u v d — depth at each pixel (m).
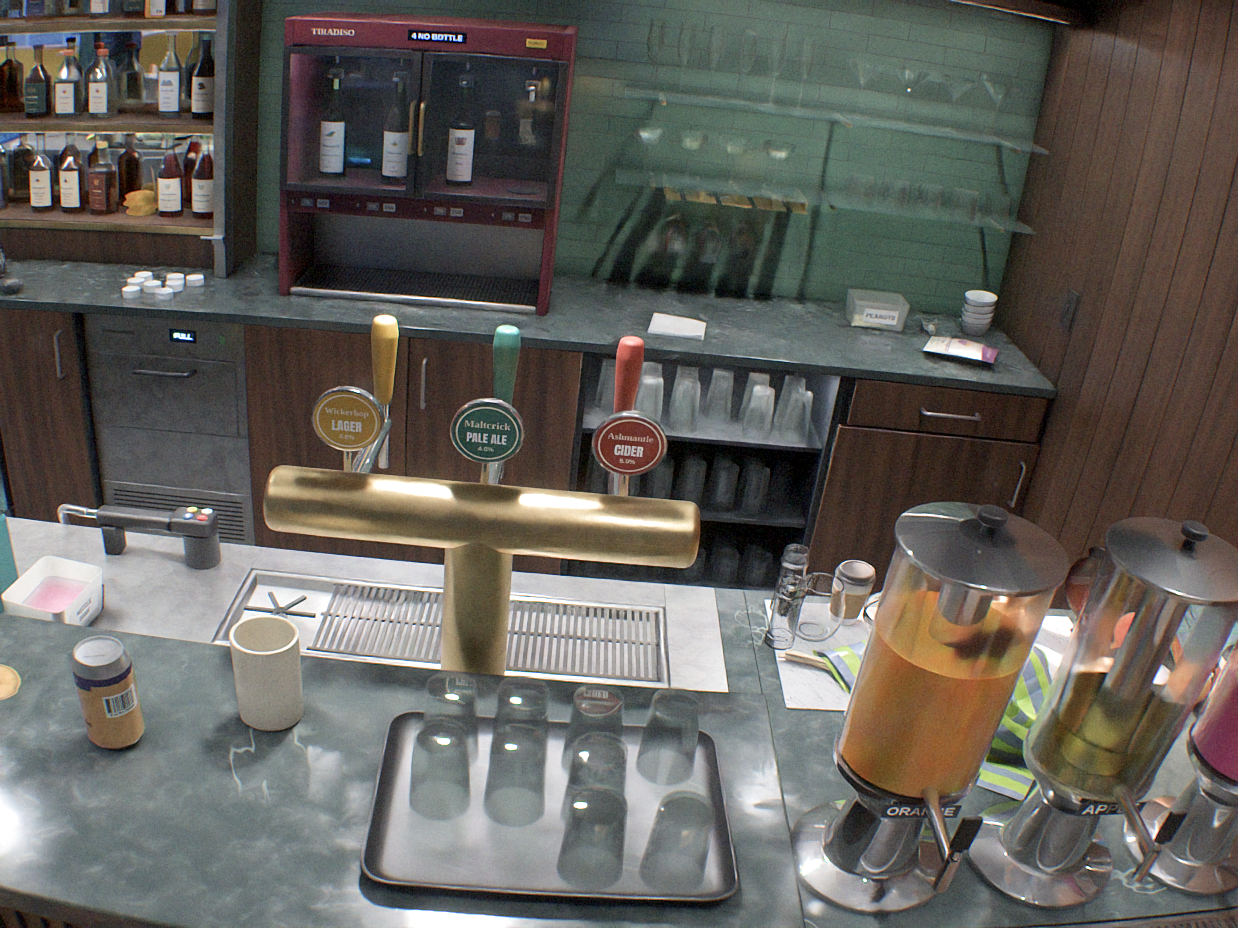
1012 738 1.439
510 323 2.926
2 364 2.879
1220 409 2.061
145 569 1.716
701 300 3.283
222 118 2.859
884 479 3.033
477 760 1.150
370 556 3.167
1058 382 2.902
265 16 3.003
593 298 3.196
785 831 1.095
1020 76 3.067
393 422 2.960
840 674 1.623
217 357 2.924
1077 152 2.841
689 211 3.295
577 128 3.176
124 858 0.949
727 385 3.400
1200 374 2.152
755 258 3.364
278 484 1.236
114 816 0.998
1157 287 2.367
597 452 1.255
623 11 3.008
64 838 0.956
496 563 1.274
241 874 0.959
